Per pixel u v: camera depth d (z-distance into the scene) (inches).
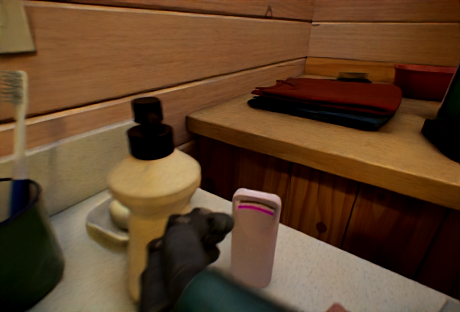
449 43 29.08
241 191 8.14
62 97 12.36
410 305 8.94
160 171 6.71
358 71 34.64
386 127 17.80
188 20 17.55
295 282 9.69
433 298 9.19
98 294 9.14
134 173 6.66
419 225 14.17
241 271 9.35
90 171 13.83
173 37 16.88
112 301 8.92
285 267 10.29
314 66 37.63
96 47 13.03
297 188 17.86
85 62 12.79
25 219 7.89
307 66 38.19
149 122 6.02
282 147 15.77
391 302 9.03
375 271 10.18
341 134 16.49
